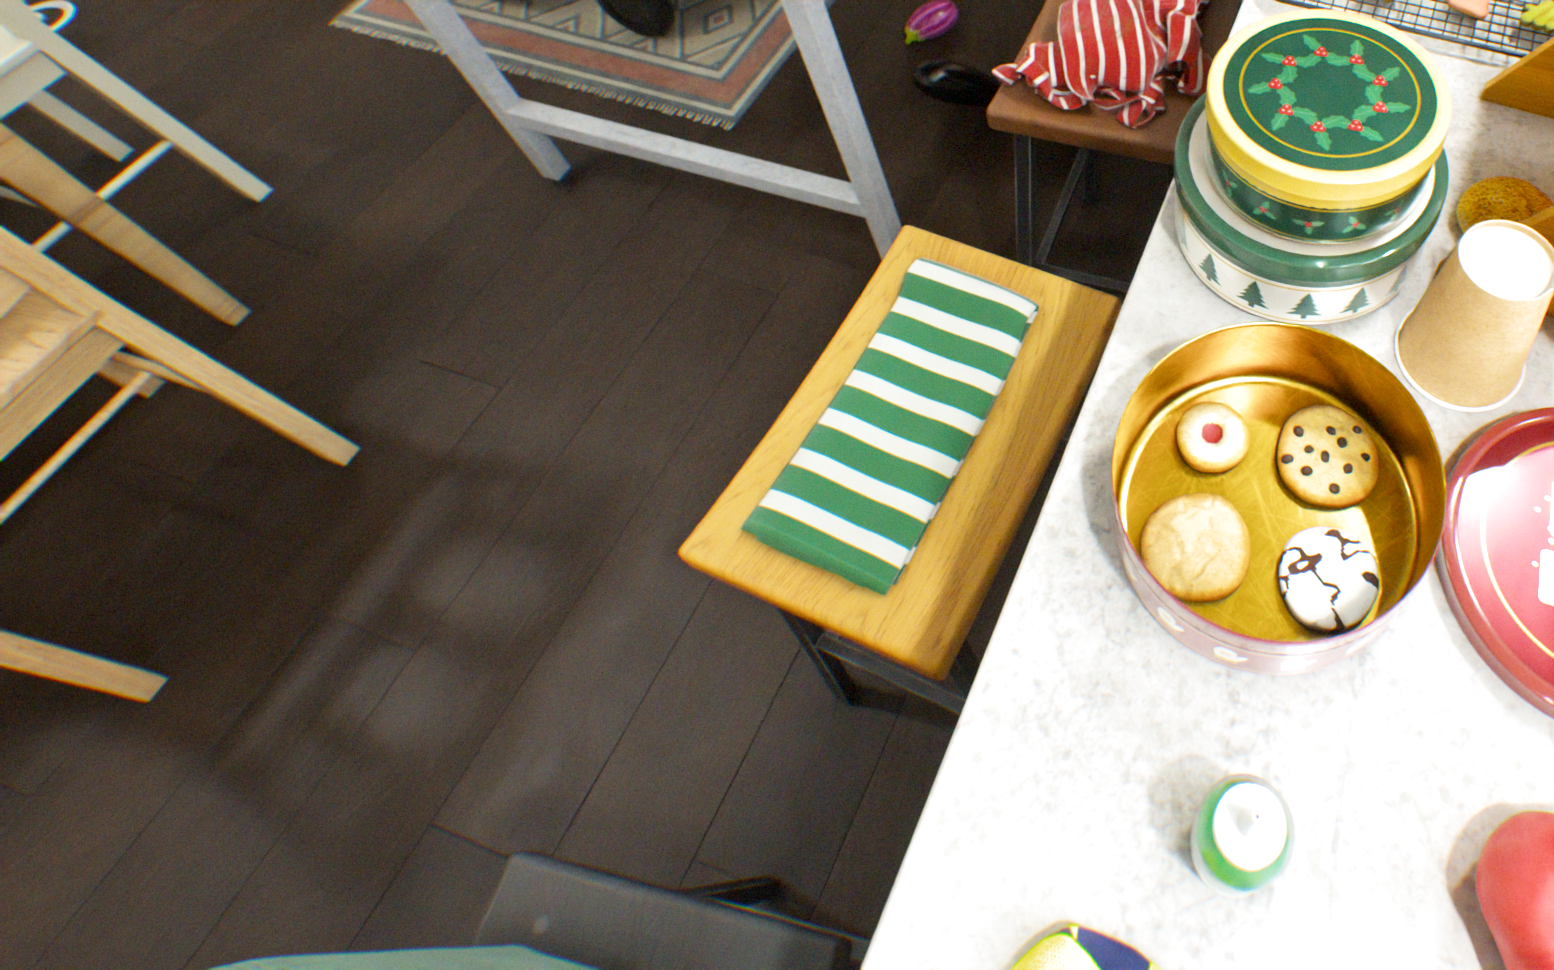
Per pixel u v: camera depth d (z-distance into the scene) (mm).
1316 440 604
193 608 1429
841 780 1296
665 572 1464
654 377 1667
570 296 1768
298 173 1948
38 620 1418
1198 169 659
